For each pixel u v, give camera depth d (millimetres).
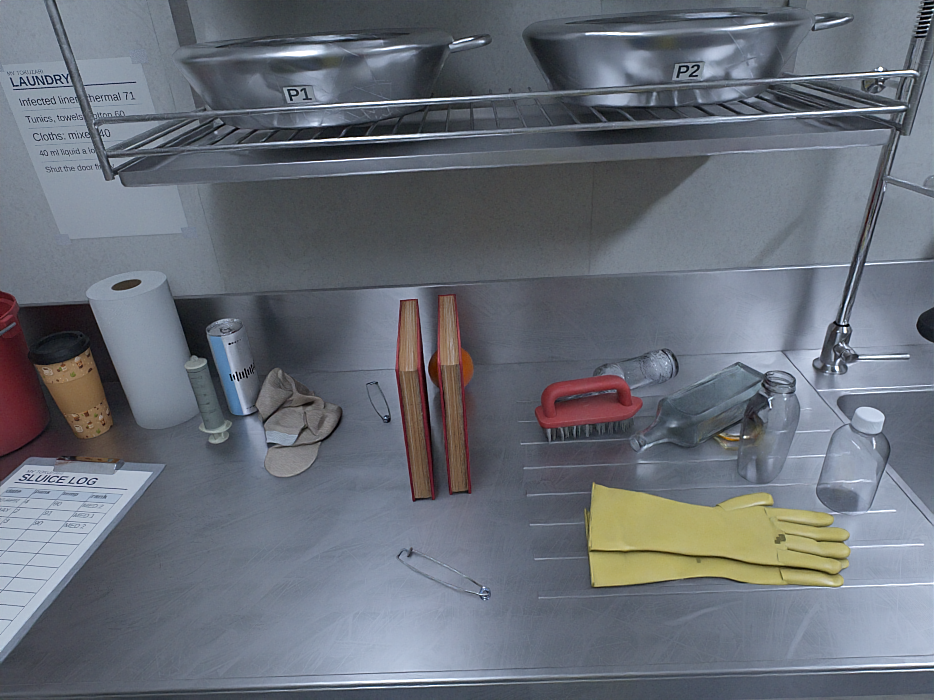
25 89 906
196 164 761
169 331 960
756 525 740
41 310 1071
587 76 682
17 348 953
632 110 908
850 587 678
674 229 1012
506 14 859
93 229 1011
